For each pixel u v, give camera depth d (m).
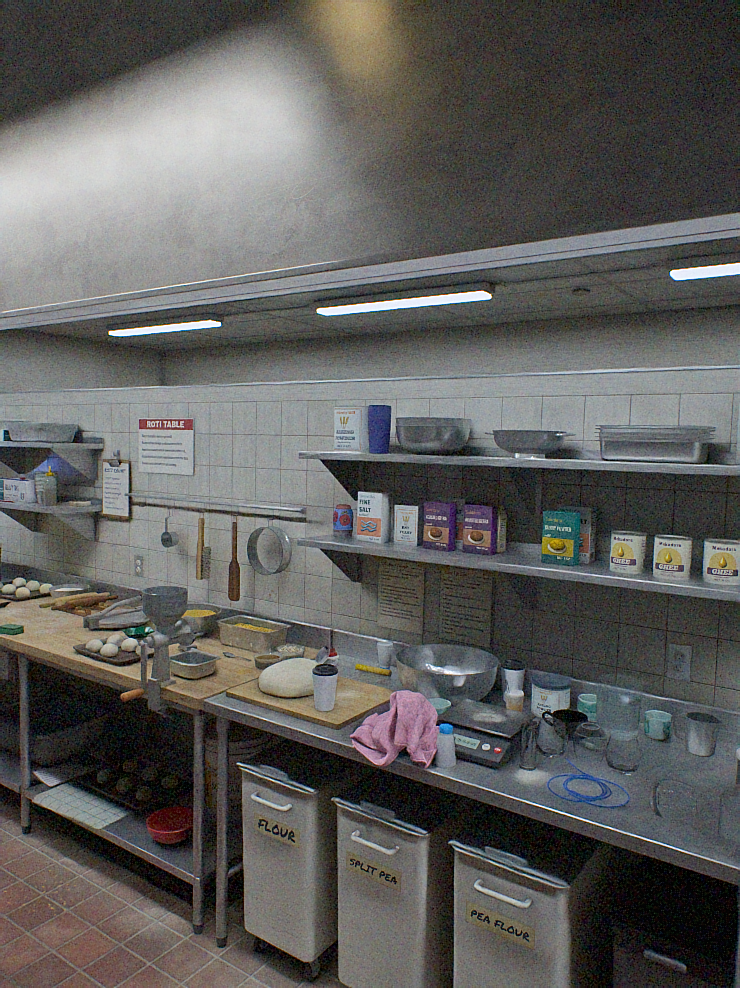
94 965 2.481
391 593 2.953
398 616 2.940
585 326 5.118
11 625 3.312
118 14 1.157
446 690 2.400
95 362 7.003
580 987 2.022
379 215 0.899
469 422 2.597
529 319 5.270
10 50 1.332
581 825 1.767
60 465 4.226
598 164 0.746
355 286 4.318
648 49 0.713
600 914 2.134
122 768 3.478
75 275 1.255
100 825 2.957
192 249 1.089
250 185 1.017
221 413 3.461
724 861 1.597
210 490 3.529
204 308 5.156
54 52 1.257
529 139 0.786
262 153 1.001
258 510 3.356
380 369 6.110
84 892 2.878
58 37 1.249
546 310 4.910
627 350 4.964
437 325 5.633
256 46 0.998
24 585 4.299
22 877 2.966
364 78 0.901
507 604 2.674
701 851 1.635
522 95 0.788
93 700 4.159
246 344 6.962
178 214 1.102
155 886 2.929
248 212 1.022
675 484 2.323
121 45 1.157
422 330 5.863
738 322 4.573
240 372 7.025
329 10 0.926
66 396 4.159
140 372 7.437
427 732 2.105
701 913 2.172
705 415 2.263
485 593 2.714
